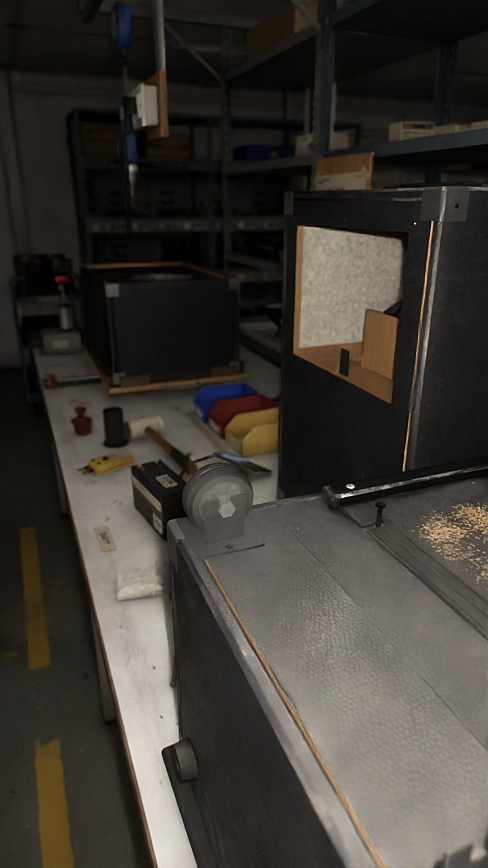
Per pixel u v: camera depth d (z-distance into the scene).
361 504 0.551
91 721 1.649
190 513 0.480
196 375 1.838
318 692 0.346
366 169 1.486
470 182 0.772
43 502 2.846
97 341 1.977
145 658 0.793
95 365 1.975
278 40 1.976
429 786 0.290
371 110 5.488
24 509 2.782
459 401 0.750
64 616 2.066
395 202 0.711
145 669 0.775
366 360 0.974
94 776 1.492
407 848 0.263
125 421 1.504
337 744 0.313
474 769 0.299
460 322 0.705
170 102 4.838
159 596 0.917
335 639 0.388
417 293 0.697
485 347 0.734
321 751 0.309
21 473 3.148
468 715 0.330
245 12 3.046
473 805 0.281
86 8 1.989
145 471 1.124
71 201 4.825
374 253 1.062
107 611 0.884
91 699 1.722
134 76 4.617
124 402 1.799
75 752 1.557
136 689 0.743
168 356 1.778
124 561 1.006
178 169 4.505
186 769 0.558
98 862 1.298
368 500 0.558
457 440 0.774
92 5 1.904
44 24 3.253
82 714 1.672
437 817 0.276
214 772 0.490
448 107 1.798
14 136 4.466
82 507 1.183
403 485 0.564
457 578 0.442
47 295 3.734
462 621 0.404
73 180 4.707
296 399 1.052
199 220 4.742
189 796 0.597
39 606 2.116
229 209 2.526
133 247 5.058
